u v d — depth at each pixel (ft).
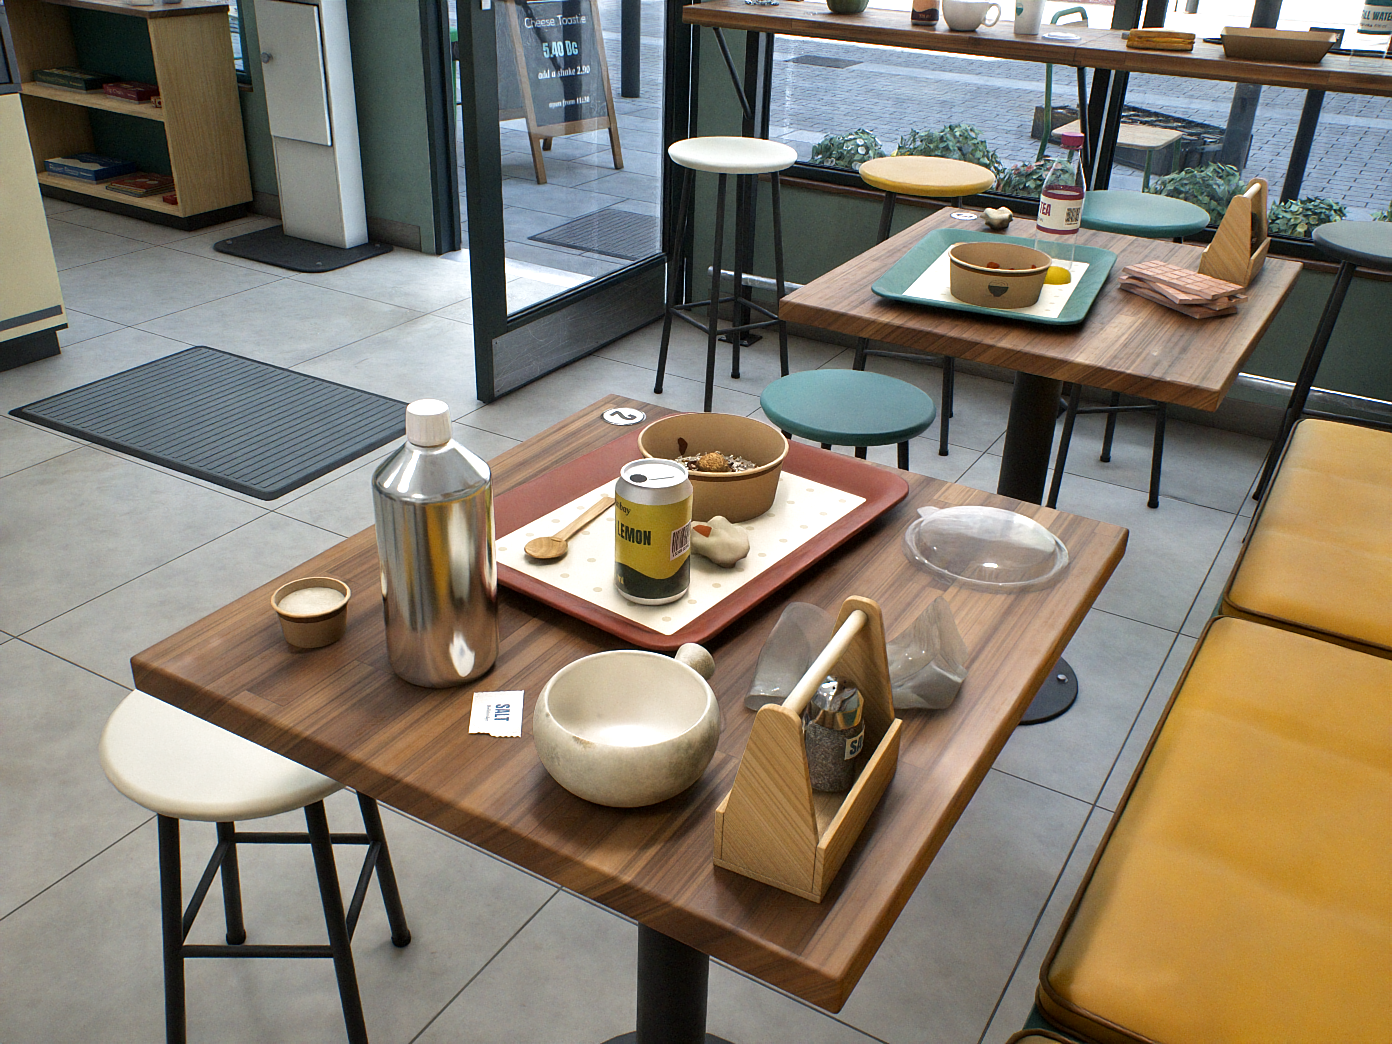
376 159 14.916
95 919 5.825
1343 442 7.265
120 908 5.886
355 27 14.330
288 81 14.302
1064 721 7.386
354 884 6.056
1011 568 3.962
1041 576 3.925
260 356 11.962
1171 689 7.711
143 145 16.624
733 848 2.725
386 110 14.562
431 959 5.673
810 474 4.466
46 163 16.385
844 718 2.849
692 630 3.466
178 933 4.816
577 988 5.558
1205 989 3.729
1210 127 21.004
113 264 14.205
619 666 3.127
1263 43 8.913
